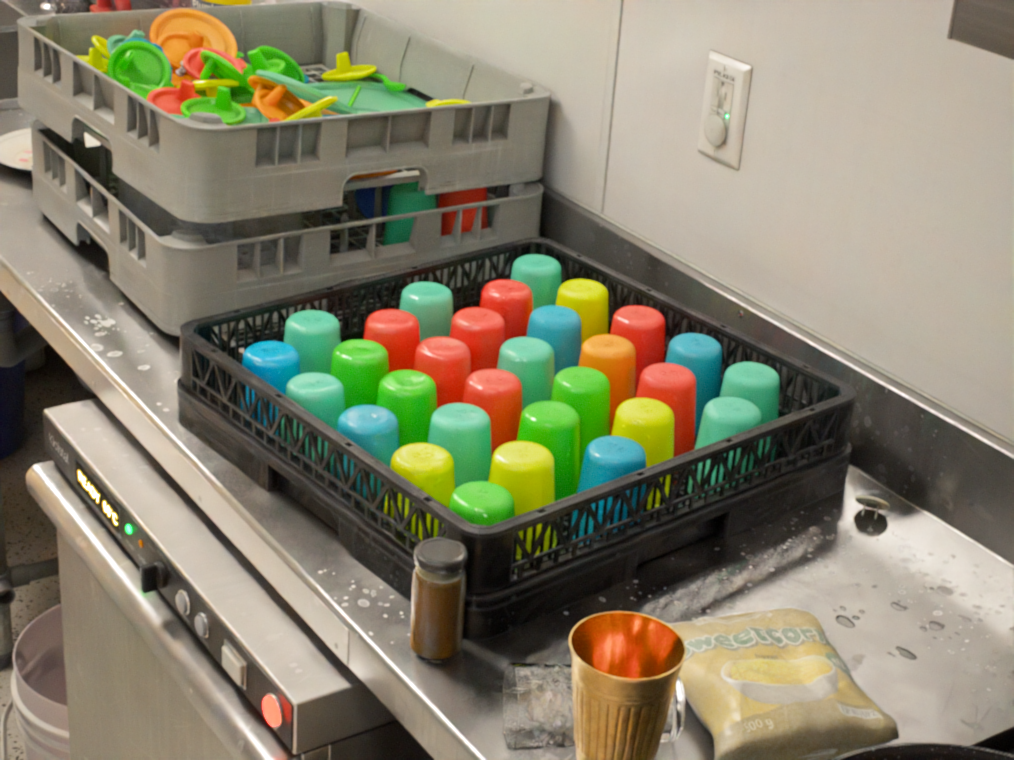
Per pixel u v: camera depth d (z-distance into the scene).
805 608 1.502
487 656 1.406
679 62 1.882
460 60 2.210
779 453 1.751
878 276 1.689
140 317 1.961
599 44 1.998
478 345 1.768
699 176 1.891
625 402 1.624
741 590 1.522
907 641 1.466
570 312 1.806
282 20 2.356
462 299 1.941
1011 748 1.380
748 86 1.792
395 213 2.040
